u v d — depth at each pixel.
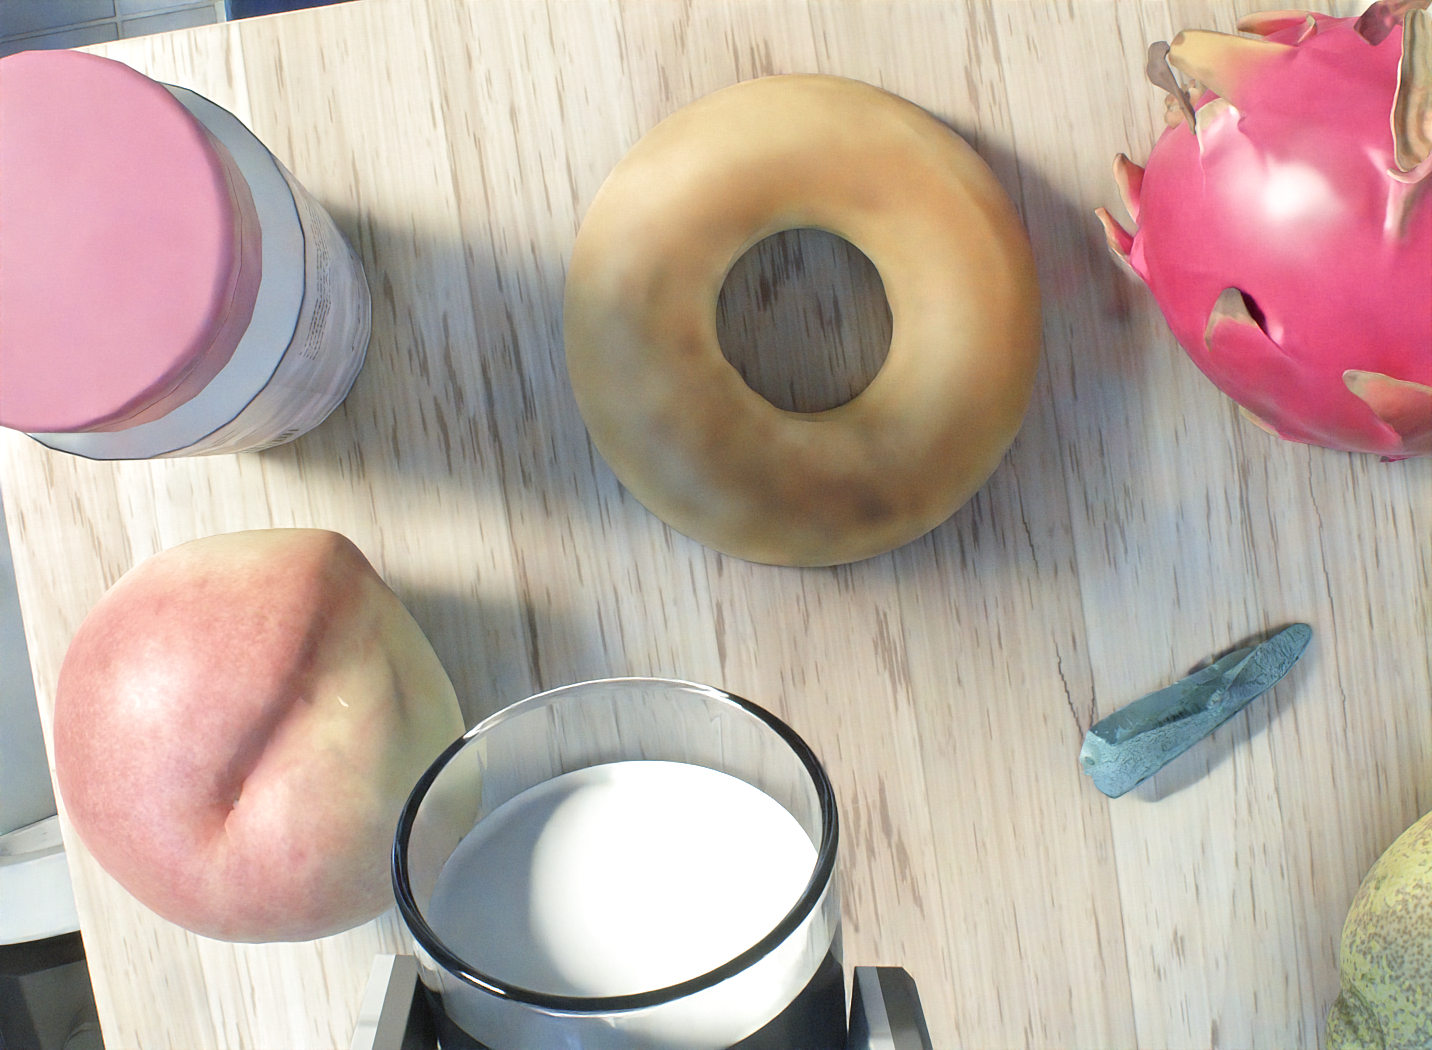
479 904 0.272
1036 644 0.426
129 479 0.405
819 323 0.418
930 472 0.389
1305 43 0.357
